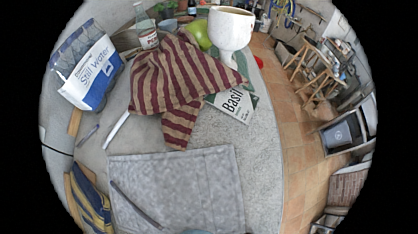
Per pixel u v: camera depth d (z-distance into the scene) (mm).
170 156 170
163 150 178
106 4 147
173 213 130
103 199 107
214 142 186
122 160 161
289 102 1295
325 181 790
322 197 689
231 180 156
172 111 191
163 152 177
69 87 90
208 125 198
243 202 143
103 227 65
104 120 197
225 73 201
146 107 176
